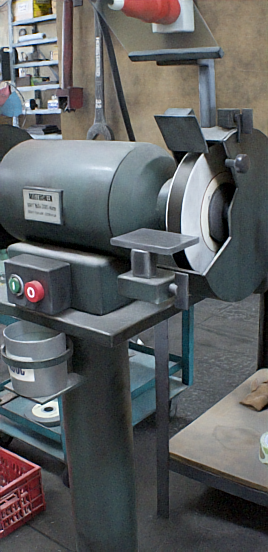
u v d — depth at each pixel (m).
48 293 0.870
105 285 0.880
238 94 1.062
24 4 4.377
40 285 0.873
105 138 1.237
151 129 1.209
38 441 1.789
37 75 4.864
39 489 1.640
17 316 0.954
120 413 1.035
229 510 1.644
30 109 4.665
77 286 0.898
